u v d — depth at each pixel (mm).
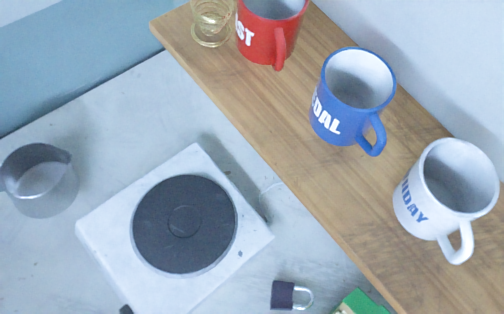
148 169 1014
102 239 874
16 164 917
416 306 502
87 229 878
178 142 1057
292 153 568
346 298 875
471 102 573
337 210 541
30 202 859
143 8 1046
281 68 572
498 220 570
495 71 524
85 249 913
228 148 1071
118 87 1101
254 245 915
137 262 864
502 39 496
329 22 684
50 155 955
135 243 869
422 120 625
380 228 539
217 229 907
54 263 891
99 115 1058
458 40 540
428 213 486
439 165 553
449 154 530
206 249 885
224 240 899
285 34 575
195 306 853
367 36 654
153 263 857
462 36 532
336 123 537
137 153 1028
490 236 557
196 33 634
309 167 562
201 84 602
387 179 572
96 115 1057
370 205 551
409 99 639
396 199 542
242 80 608
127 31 1063
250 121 580
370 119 519
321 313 927
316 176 558
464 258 472
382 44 639
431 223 497
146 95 1103
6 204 930
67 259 899
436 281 519
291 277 952
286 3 628
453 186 563
